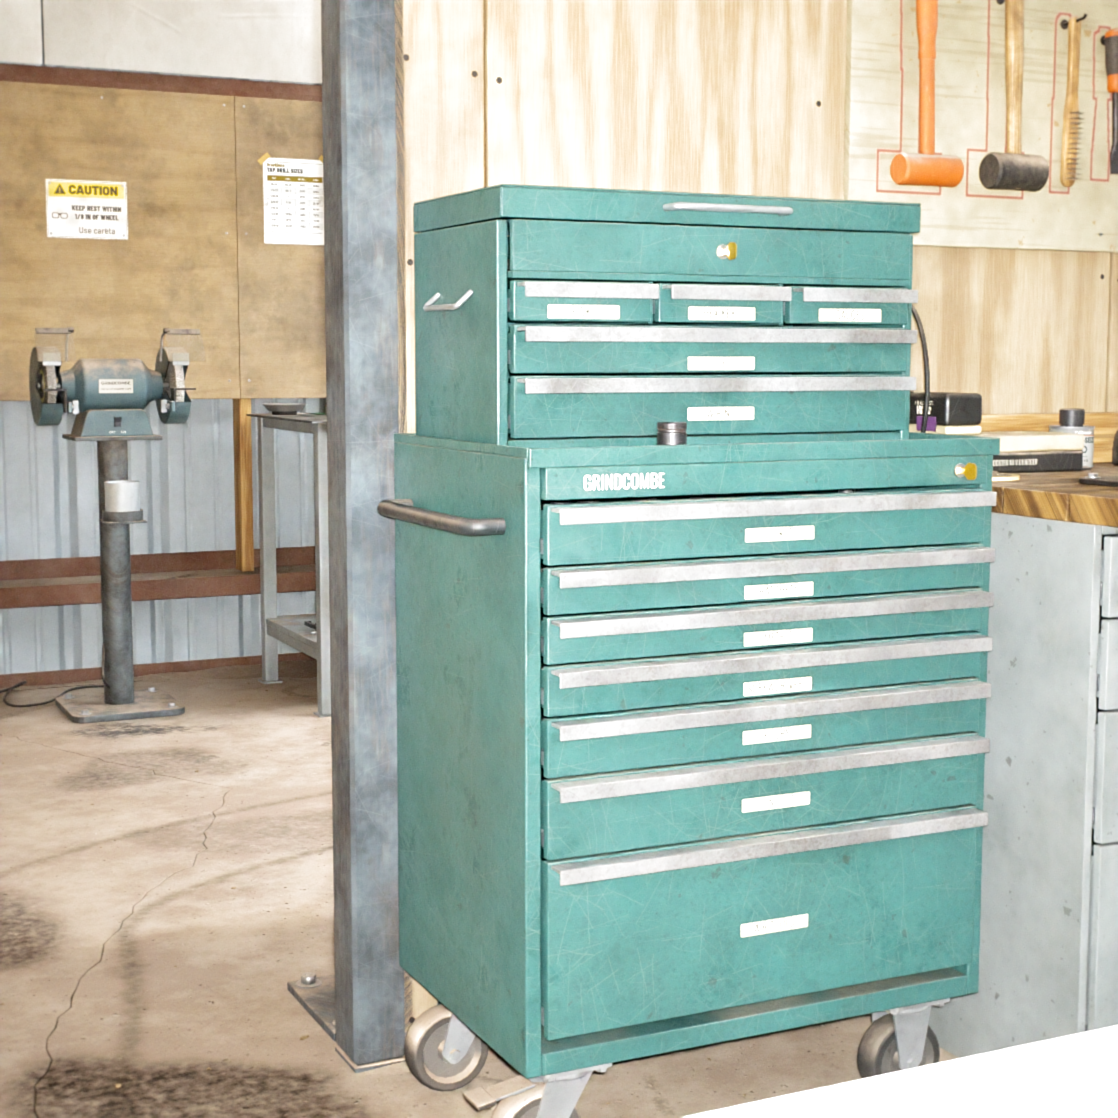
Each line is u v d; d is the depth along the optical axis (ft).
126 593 17.815
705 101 9.166
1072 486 8.518
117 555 17.718
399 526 8.472
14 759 15.765
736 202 7.937
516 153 8.740
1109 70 10.075
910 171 9.390
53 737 16.677
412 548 8.326
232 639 20.154
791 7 9.332
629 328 7.668
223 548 20.005
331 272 8.598
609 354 7.745
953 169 9.506
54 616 19.269
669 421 7.908
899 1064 8.446
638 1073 8.868
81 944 10.806
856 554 7.756
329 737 16.688
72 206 18.266
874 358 8.351
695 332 7.812
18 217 18.052
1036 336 10.254
